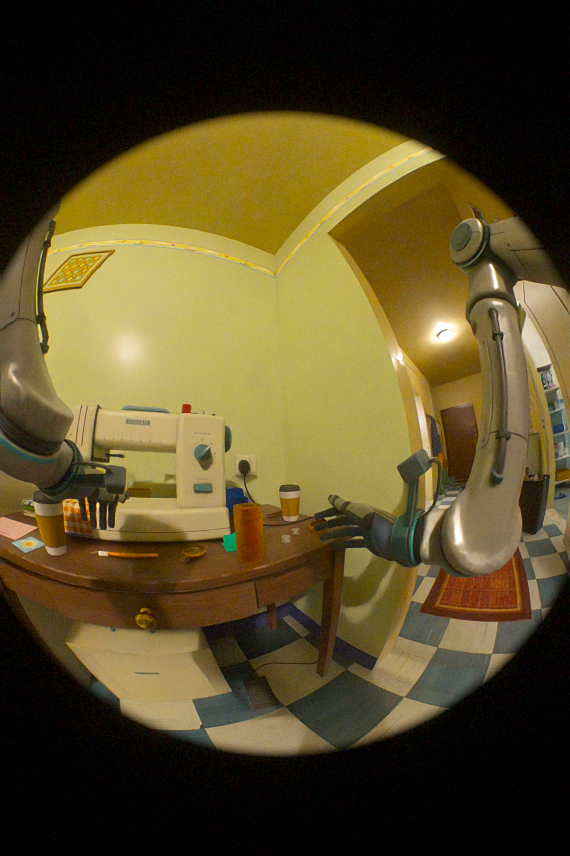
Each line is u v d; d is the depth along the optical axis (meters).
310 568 0.328
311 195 0.563
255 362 0.898
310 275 0.762
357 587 0.438
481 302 0.070
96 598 0.093
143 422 0.323
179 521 0.305
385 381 0.455
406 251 0.924
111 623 0.085
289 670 0.297
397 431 0.422
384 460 0.450
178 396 0.665
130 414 0.309
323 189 0.486
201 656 0.203
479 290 0.067
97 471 0.150
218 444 0.396
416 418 0.466
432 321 1.843
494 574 0.329
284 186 0.483
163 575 0.175
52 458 0.057
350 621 0.409
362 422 0.524
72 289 0.309
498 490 0.061
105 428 0.270
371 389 0.497
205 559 0.251
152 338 0.619
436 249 0.724
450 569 0.078
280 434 0.902
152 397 0.603
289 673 0.279
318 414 0.698
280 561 0.262
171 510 0.306
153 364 0.616
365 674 0.203
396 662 0.206
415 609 0.486
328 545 0.322
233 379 0.815
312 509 0.684
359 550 0.471
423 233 0.619
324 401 0.672
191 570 0.207
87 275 0.343
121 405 0.525
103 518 0.172
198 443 0.371
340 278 0.581
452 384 3.680
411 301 1.607
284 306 0.985
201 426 0.381
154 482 0.559
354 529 0.250
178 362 0.680
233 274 0.929
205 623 0.176
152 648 0.155
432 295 1.377
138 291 0.572
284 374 0.932
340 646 0.380
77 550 0.133
